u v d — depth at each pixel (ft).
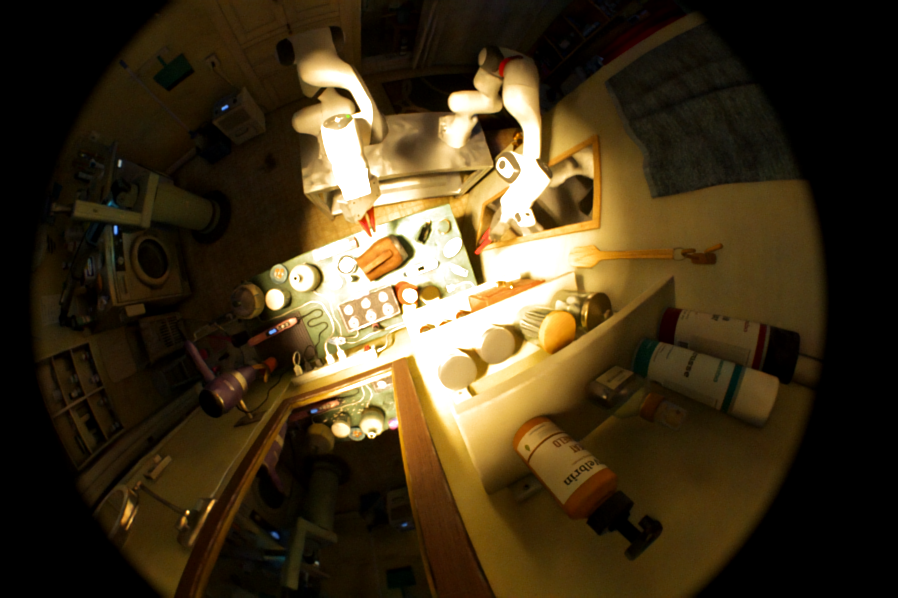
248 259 4.977
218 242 4.700
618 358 0.655
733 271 0.551
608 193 1.623
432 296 3.202
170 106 1.815
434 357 1.313
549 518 0.465
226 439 1.444
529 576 0.294
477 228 4.897
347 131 1.277
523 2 2.301
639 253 1.225
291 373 3.006
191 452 1.217
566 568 0.271
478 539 0.482
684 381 0.434
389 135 3.402
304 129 2.178
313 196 3.503
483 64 1.534
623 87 1.106
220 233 4.564
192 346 1.452
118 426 1.441
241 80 2.745
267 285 2.813
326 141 1.314
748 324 0.283
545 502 0.530
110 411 1.366
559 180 2.324
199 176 4.211
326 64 1.116
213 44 1.219
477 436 0.565
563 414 0.624
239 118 3.379
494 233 2.328
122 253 2.062
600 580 0.177
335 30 1.075
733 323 0.351
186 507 0.546
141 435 1.836
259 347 2.860
